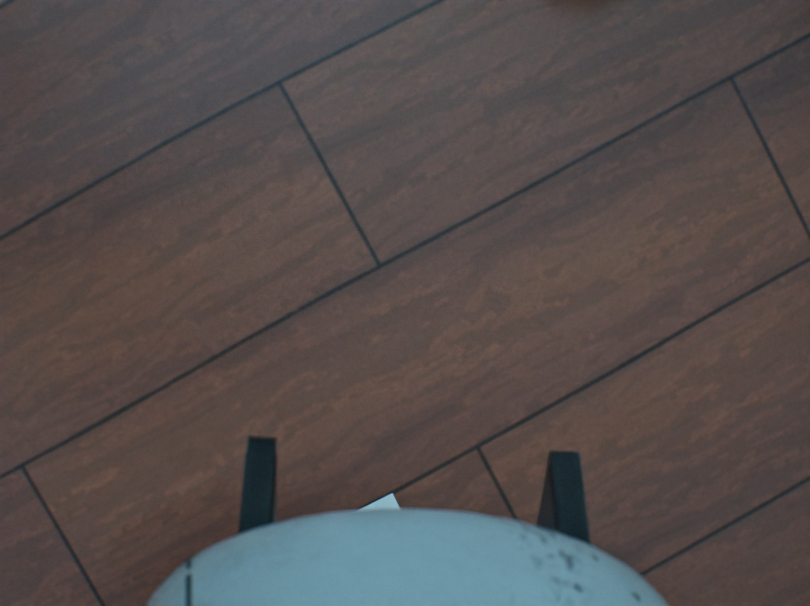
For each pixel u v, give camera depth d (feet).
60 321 1.282
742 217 1.328
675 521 1.347
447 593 0.621
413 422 1.317
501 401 1.323
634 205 1.319
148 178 1.279
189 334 1.293
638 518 1.343
